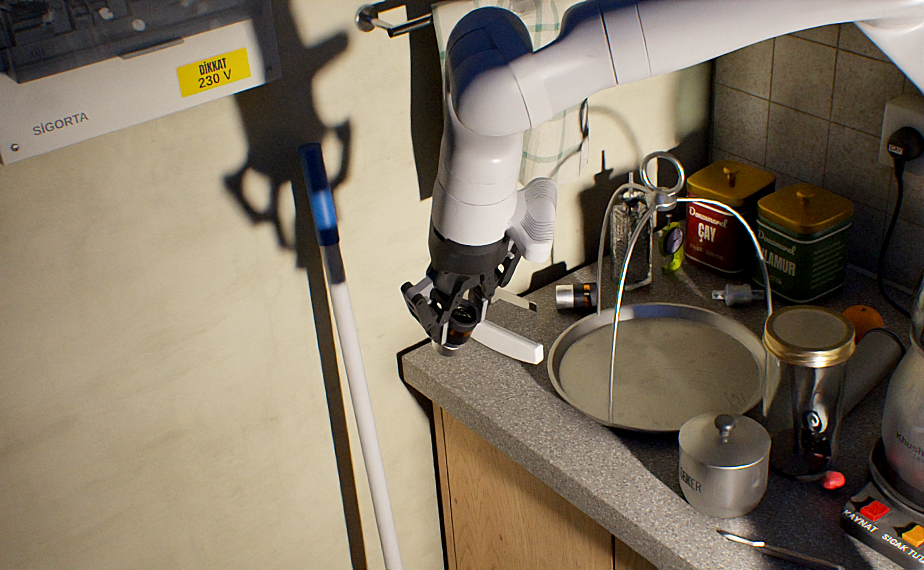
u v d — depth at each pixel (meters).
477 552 1.739
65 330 1.306
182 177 1.321
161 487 1.464
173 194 1.323
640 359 1.559
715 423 1.290
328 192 1.385
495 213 1.068
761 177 1.688
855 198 1.668
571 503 1.404
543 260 1.086
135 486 1.440
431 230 1.116
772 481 1.357
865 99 1.596
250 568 1.605
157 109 1.187
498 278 1.221
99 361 1.346
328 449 1.610
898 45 0.974
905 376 1.244
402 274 1.573
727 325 1.597
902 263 1.648
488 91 0.937
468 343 1.621
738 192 1.656
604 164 1.733
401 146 1.492
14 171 1.207
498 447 1.491
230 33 1.204
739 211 1.655
